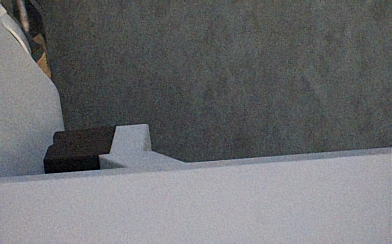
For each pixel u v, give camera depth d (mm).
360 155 115
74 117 395
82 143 160
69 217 105
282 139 290
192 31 328
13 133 172
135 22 357
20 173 166
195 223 101
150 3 349
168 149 339
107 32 373
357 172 110
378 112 259
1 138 166
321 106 276
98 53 379
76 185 113
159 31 344
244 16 305
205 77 322
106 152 154
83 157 154
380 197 104
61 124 203
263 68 297
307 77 281
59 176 118
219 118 315
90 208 107
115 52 368
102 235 100
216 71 317
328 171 111
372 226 97
